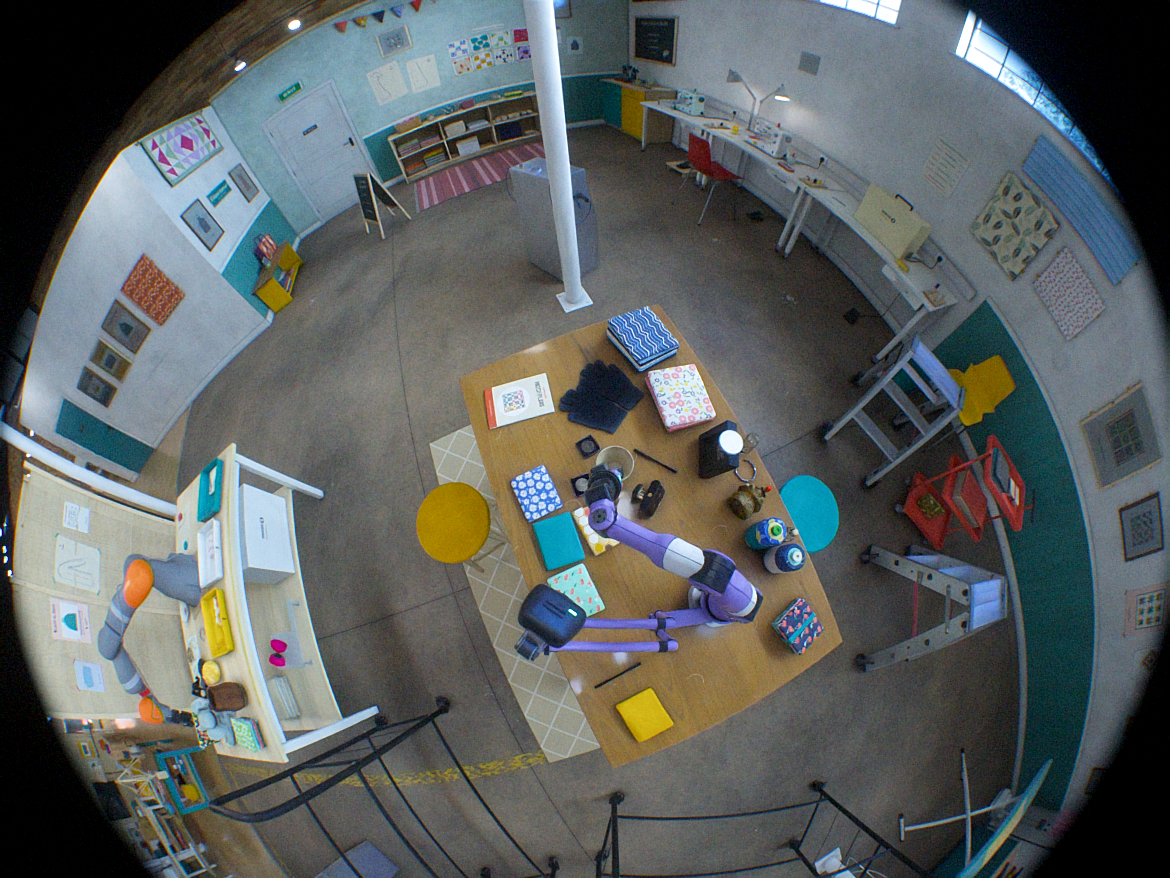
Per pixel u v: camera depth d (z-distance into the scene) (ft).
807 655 2.517
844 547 5.124
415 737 4.399
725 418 3.279
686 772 4.109
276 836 2.725
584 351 3.592
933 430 3.749
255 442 6.498
